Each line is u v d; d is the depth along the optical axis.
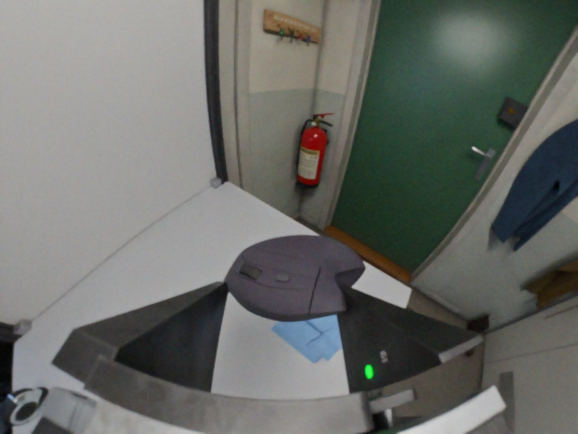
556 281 0.406
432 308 1.085
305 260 0.122
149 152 0.369
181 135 0.426
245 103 0.649
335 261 0.135
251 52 0.518
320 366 0.274
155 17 0.184
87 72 0.155
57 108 0.142
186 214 0.512
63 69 0.120
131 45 0.188
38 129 0.128
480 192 0.675
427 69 0.571
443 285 1.029
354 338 0.078
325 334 0.305
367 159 1.095
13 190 0.120
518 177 0.452
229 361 0.265
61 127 0.162
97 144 0.242
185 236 0.455
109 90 0.208
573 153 0.232
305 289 0.103
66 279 0.251
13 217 0.128
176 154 0.443
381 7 0.487
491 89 0.421
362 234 1.447
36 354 0.136
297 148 1.130
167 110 0.351
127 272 0.348
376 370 0.051
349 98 0.846
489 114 0.484
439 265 0.993
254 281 0.116
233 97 0.608
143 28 0.183
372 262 1.370
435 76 0.567
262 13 0.422
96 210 0.295
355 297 0.086
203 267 0.400
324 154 1.075
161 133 0.372
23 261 0.154
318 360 0.278
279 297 0.104
